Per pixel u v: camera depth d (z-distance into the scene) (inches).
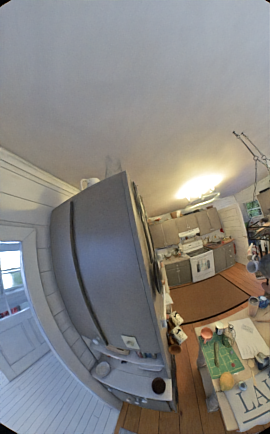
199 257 71.72
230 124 7.99
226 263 61.01
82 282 9.91
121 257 9.32
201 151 18.60
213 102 5.15
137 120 10.41
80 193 13.28
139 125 11.49
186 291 59.86
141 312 7.11
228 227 77.18
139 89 5.15
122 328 6.77
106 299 8.51
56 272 10.97
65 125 7.27
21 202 8.29
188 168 27.24
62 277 10.33
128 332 6.39
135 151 18.01
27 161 8.38
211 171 29.52
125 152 17.74
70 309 8.64
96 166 19.57
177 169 27.52
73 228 12.18
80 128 9.01
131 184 13.49
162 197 53.74
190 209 110.14
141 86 4.72
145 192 42.31
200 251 80.26
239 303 19.41
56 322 5.80
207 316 25.12
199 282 64.69
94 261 10.07
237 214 59.59
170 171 28.38
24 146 5.69
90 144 12.98
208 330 8.46
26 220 9.09
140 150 17.94
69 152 12.59
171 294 63.24
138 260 8.80
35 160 9.51
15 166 6.22
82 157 15.29
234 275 45.11
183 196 59.41
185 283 73.56
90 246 10.65
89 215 11.66
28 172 9.31
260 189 43.91
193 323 24.97
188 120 10.06
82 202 12.64
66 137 9.33
